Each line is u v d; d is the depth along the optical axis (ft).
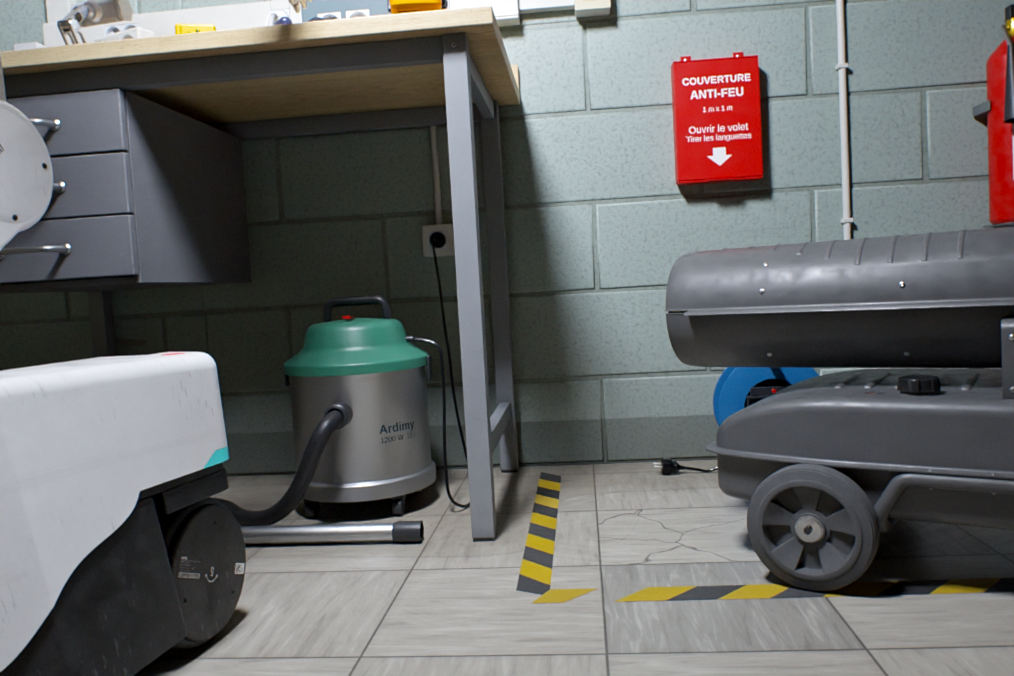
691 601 3.565
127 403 2.900
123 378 2.904
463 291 4.474
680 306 4.312
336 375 4.983
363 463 5.058
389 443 5.112
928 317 3.643
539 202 6.259
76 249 4.657
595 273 6.271
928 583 3.600
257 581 4.124
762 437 3.868
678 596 3.626
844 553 3.536
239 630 3.519
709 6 6.033
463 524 4.931
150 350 6.629
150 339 6.622
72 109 4.597
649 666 2.988
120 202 4.612
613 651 3.126
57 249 4.586
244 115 6.041
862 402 3.574
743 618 3.357
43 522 2.494
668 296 4.367
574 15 6.130
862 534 3.436
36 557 2.443
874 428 3.534
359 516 5.236
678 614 3.435
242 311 6.546
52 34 6.315
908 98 5.961
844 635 3.144
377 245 6.394
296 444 5.271
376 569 4.210
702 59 5.909
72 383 2.711
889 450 3.507
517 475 6.128
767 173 6.090
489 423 4.589
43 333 6.702
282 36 4.360
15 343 6.731
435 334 6.404
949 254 3.640
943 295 3.597
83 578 2.601
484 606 3.642
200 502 3.372
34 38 6.523
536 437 6.395
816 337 3.958
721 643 3.140
